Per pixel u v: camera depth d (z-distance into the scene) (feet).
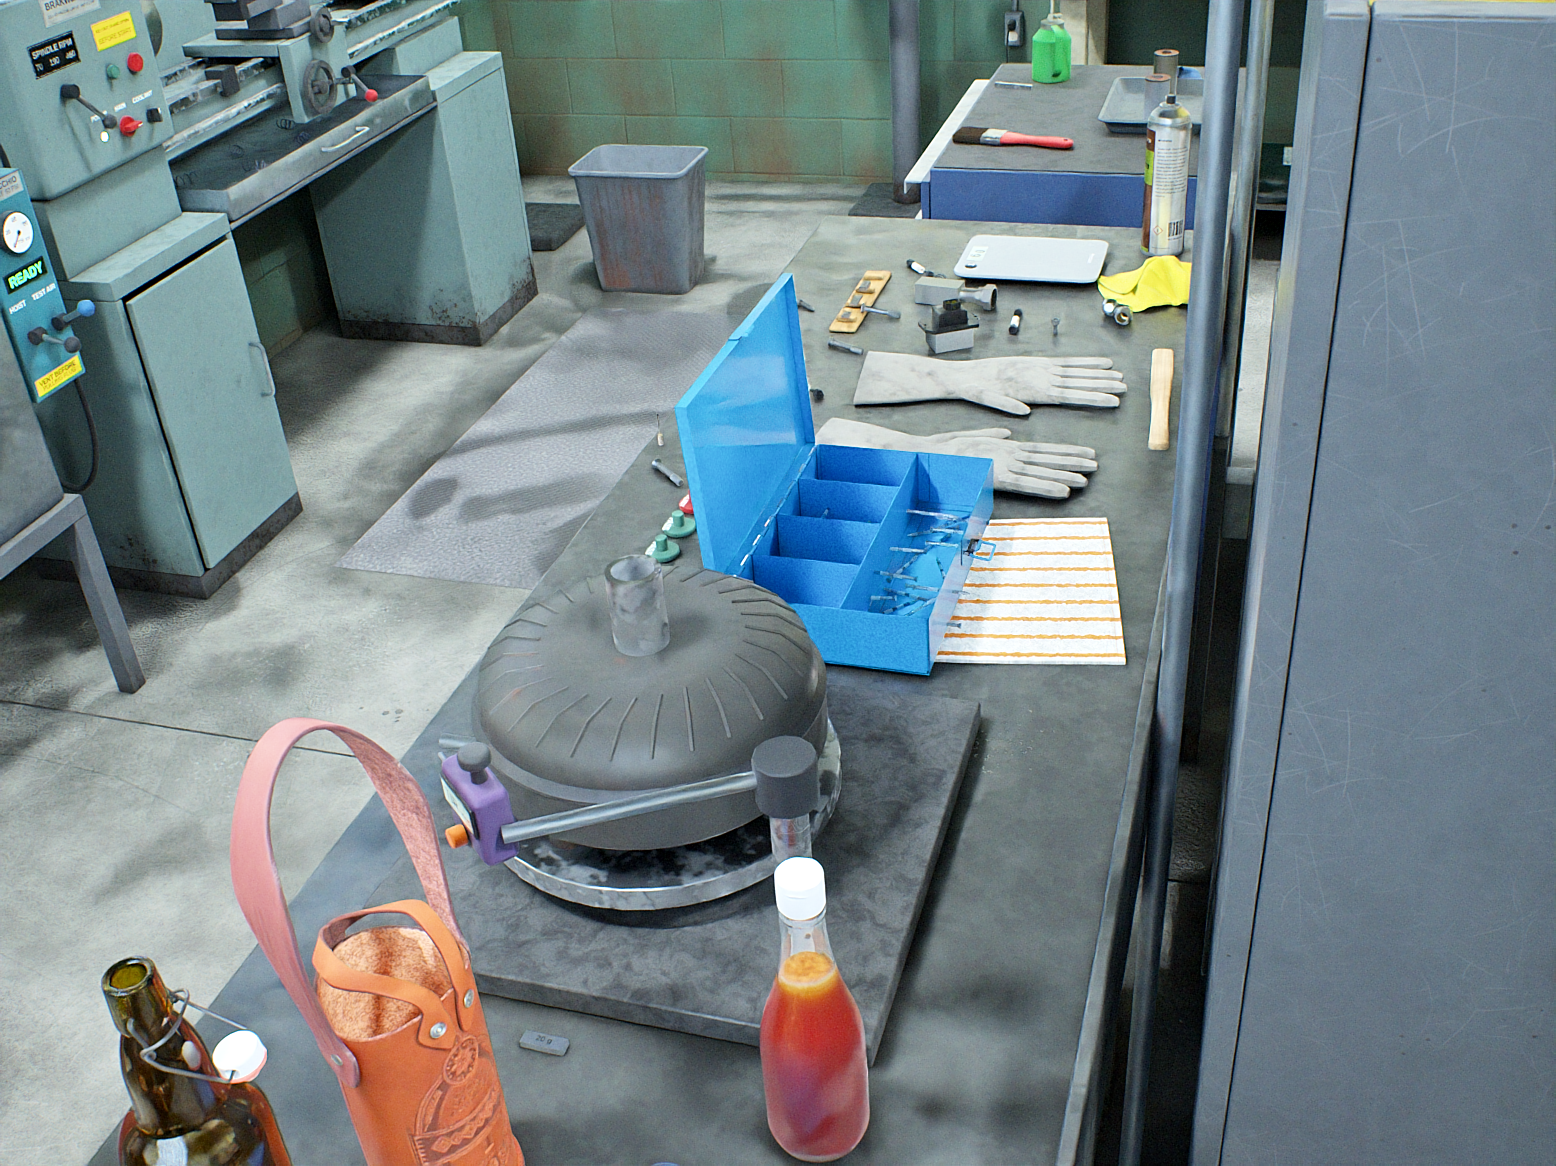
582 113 18.513
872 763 4.512
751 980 3.830
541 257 16.620
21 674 10.445
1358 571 2.615
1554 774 2.712
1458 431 2.435
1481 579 2.557
